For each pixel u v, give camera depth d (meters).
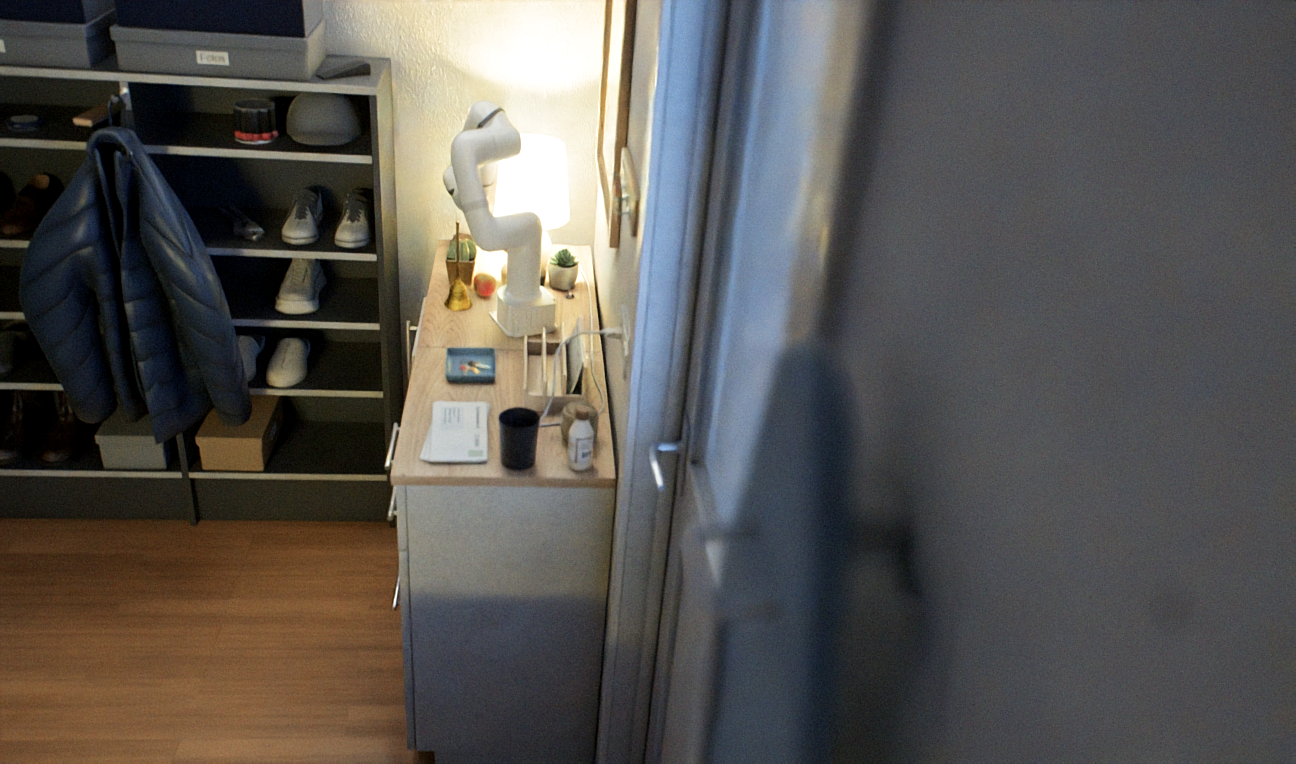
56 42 2.445
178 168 2.873
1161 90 0.347
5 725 2.446
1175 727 0.331
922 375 0.549
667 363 1.823
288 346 2.989
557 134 2.973
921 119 0.559
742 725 0.649
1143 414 0.353
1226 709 0.307
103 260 2.507
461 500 2.075
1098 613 0.377
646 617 2.087
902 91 0.588
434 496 2.064
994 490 0.462
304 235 2.746
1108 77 0.379
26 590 2.831
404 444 2.125
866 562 0.629
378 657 2.737
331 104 2.670
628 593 2.068
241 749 2.449
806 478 0.506
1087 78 0.393
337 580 2.975
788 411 0.542
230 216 2.859
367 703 2.602
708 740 0.763
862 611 0.634
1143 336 0.354
